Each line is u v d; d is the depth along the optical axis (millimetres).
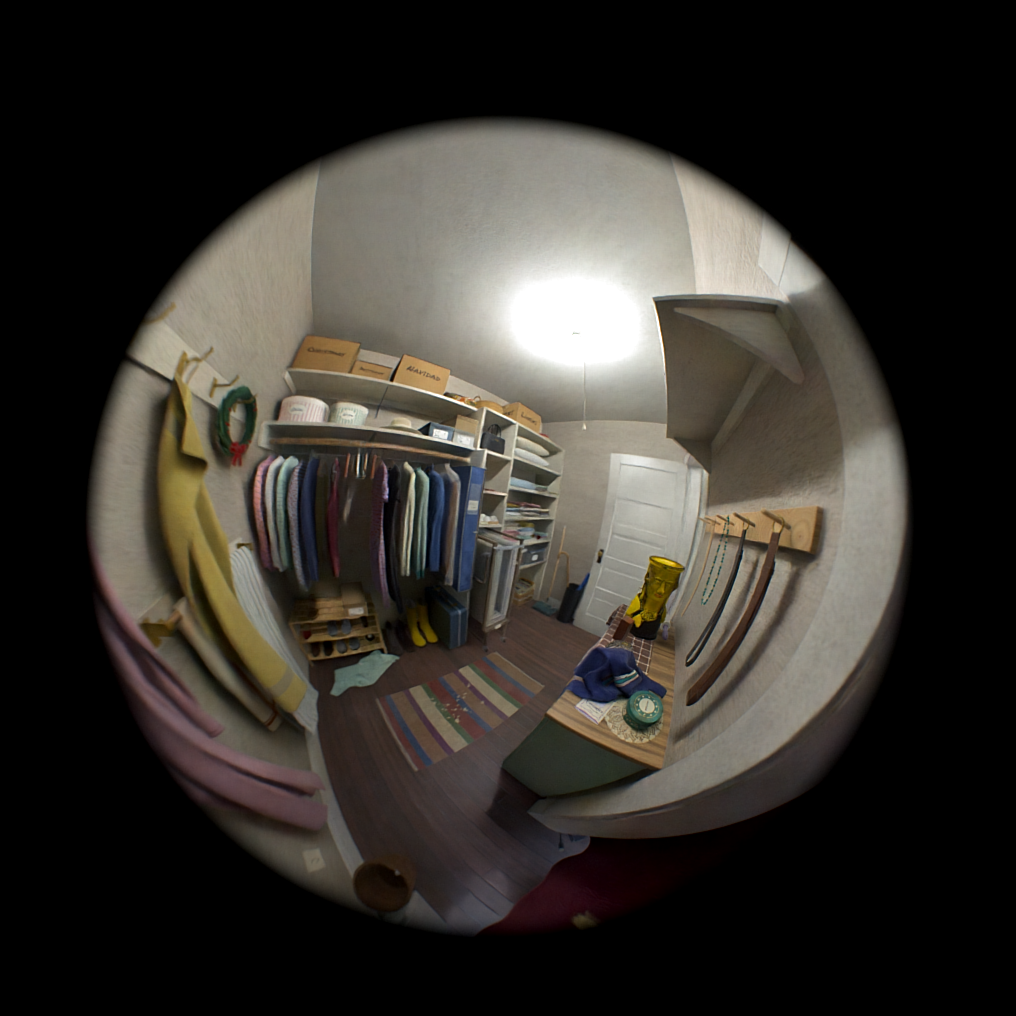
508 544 1510
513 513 1923
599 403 1464
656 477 1362
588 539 2084
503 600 1567
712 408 269
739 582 196
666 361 229
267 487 391
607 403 1409
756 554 149
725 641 166
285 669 200
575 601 2012
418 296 408
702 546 561
